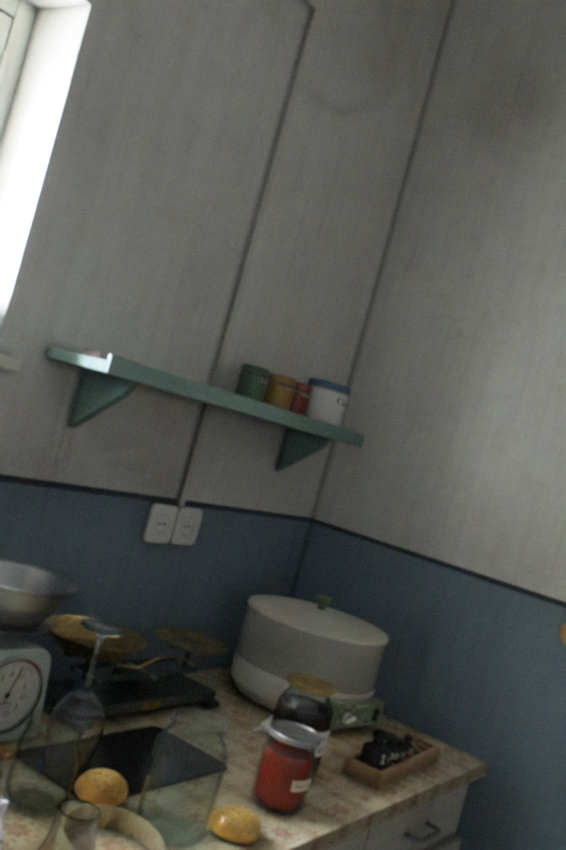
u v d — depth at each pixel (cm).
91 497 170.7
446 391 221.7
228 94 177.0
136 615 188.6
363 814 149.3
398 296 233.3
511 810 197.6
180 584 198.3
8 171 151.3
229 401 173.0
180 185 171.8
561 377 206.6
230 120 179.1
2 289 147.3
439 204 231.0
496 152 224.4
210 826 127.7
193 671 179.9
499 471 211.1
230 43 174.4
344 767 165.8
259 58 182.0
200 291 182.9
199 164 174.7
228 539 209.2
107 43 150.8
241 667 194.5
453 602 212.3
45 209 148.0
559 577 199.8
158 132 164.3
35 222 147.0
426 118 237.1
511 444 210.6
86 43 147.4
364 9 207.2
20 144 150.7
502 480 210.4
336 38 201.1
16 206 148.7
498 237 220.6
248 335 198.7
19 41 152.5
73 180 151.3
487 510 211.3
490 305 218.9
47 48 150.7
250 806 140.3
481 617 208.0
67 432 162.3
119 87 154.9
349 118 211.8
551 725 195.8
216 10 169.5
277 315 205.7
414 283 231.4
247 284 194.5
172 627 199.4
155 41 159.1
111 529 176.9
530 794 195.9
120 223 161.7
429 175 233.9
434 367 224.5
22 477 156.1
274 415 186.1
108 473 172.9
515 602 204.3
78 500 168.1
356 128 215.0
